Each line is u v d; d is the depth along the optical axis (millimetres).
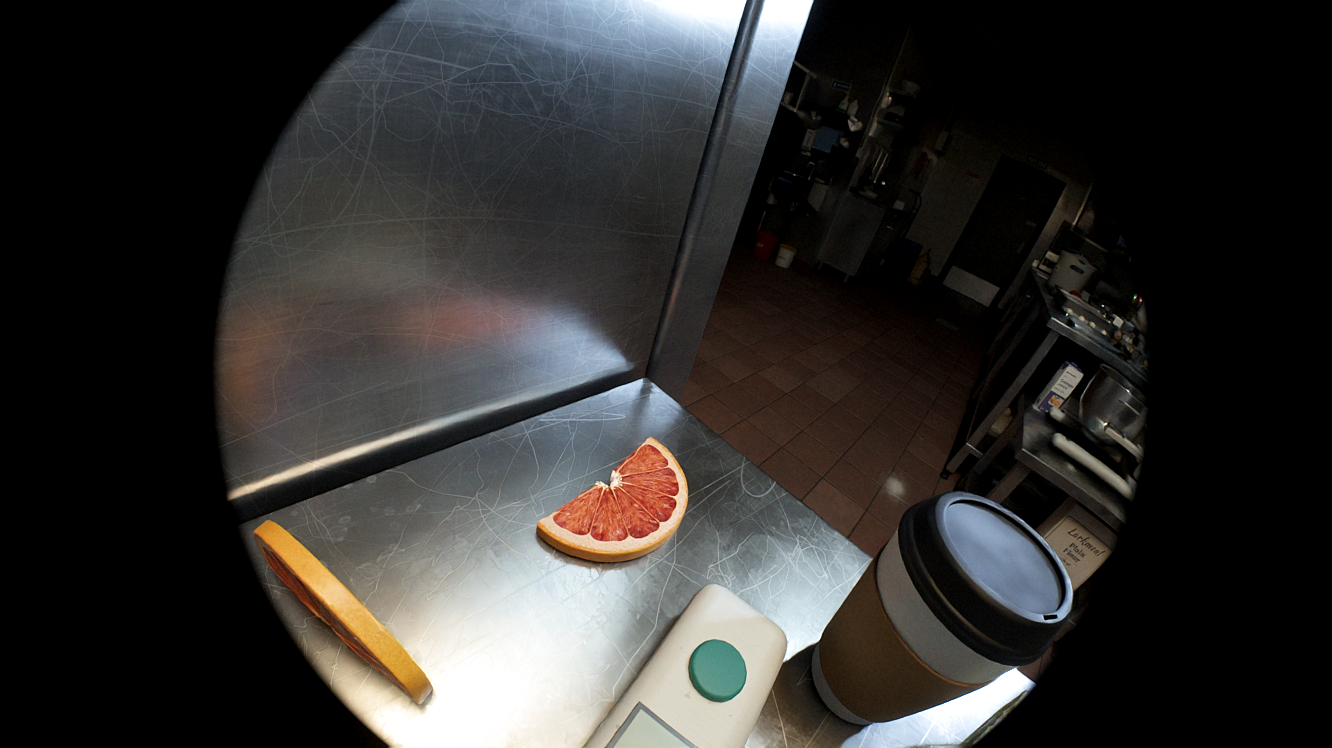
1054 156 4684
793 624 196
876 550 1393
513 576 180
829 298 3791
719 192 298
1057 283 2789
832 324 3213
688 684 136
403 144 142
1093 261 4715
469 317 207
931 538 121
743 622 160
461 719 128
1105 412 1068
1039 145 4776
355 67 114
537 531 199
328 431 179
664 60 203
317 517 170
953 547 116
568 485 231
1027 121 4777
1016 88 3848
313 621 134
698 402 1852
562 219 215
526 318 234
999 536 129
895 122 3504
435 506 196
